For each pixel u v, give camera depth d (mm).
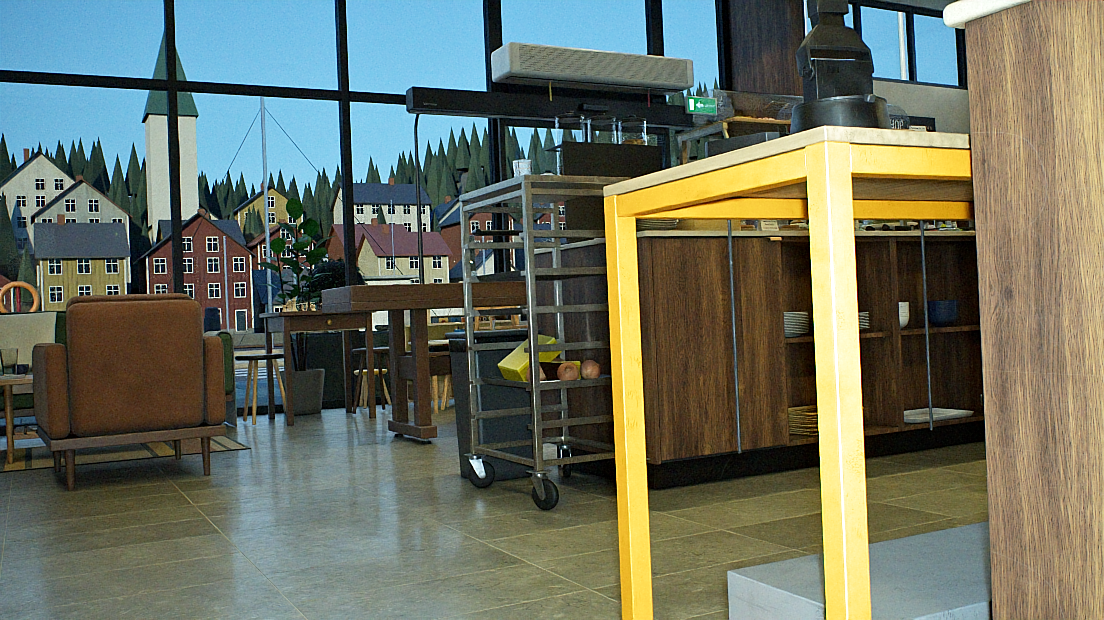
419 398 5072
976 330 4328
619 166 4049
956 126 10638
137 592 2394
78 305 3974
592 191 3339
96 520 3343
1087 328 872
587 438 3821
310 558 2678
